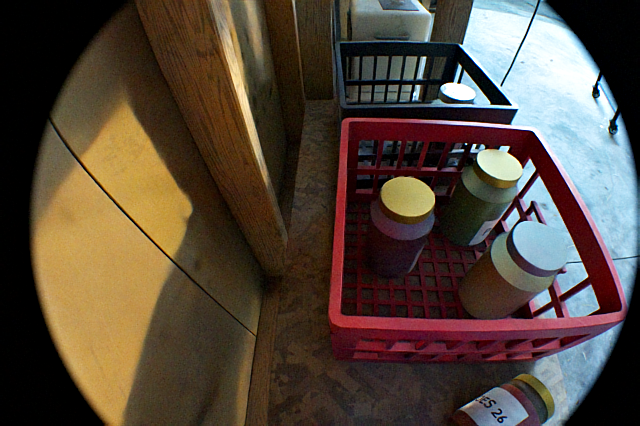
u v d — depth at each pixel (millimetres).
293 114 1014
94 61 194
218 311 461
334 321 236
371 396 364
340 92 476
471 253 498
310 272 484
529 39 2122
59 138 170
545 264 286
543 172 382
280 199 941
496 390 316
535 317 391
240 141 384
